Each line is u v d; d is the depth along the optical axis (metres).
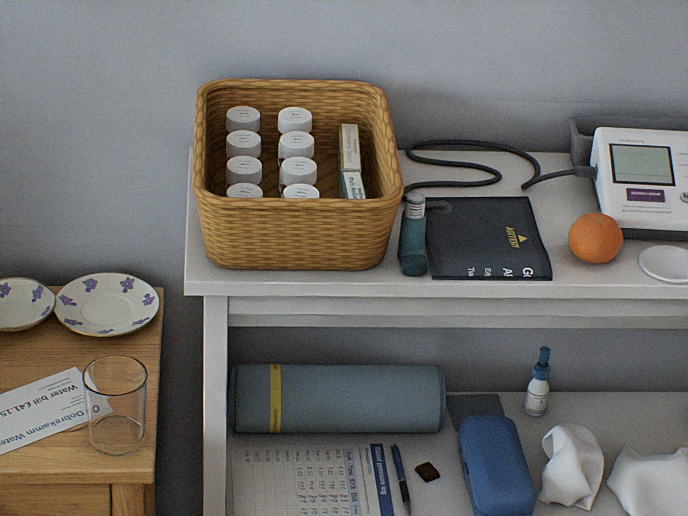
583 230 1.743
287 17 1.870
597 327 2.123
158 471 2.285
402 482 2.016
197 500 2.325
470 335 2.175
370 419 2.059
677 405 2.196
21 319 1.973
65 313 1.976
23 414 1.825
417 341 2.175
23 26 1.853
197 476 2.296
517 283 1.729
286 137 1.808
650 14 1.900
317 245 1.696
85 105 1.921
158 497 2.316
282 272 1.720
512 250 1.765
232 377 2.056
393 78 1.928
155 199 2.009
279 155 1.877
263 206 1.650
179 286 2.092
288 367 2.074
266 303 1.751
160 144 1.961
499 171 1.932
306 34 1.885
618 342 2.200
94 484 1.789
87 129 1.941
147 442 1.799
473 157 1.957
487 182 1.898
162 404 2.211
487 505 1.941
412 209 1.711
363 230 1.684
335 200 1.658
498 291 1.730
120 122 1.939
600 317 2.113
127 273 2.074
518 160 1.958
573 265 1.765
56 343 1.945
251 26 1.874
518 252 1.761
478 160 1.952
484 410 2.156
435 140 1.977
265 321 2.079
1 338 1.947
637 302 1.786
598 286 1.736
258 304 1.751
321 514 1.969
